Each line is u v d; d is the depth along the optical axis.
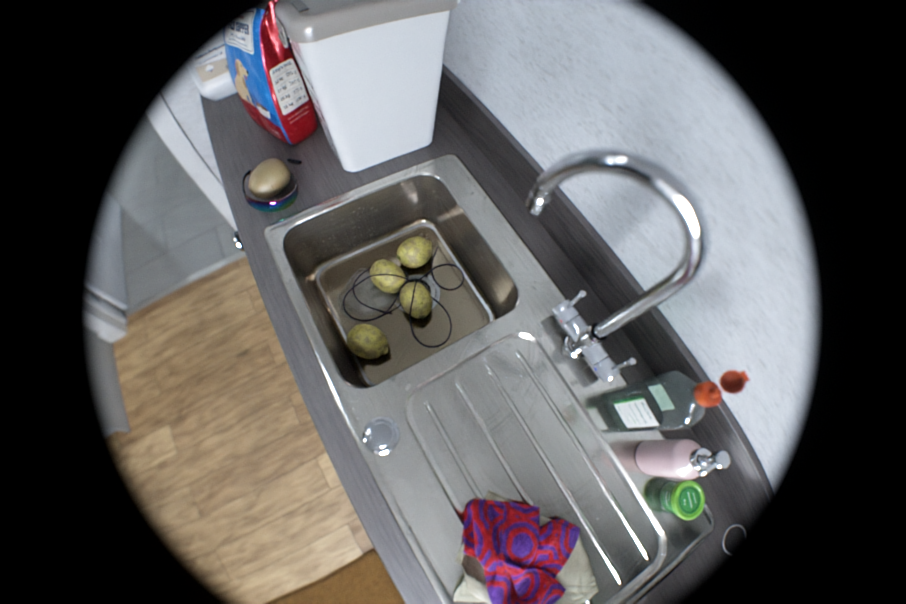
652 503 0.515
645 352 0.597
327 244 0.773
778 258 0.328
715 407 0.493
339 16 0.405
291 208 0.681
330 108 0.550
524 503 0.514
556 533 0.476
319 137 0.762
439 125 0.801
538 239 0.694
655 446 0.499
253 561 1.148
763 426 0.433
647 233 0.494
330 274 0.811
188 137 0.921
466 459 0.534
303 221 0.673
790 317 0.339
